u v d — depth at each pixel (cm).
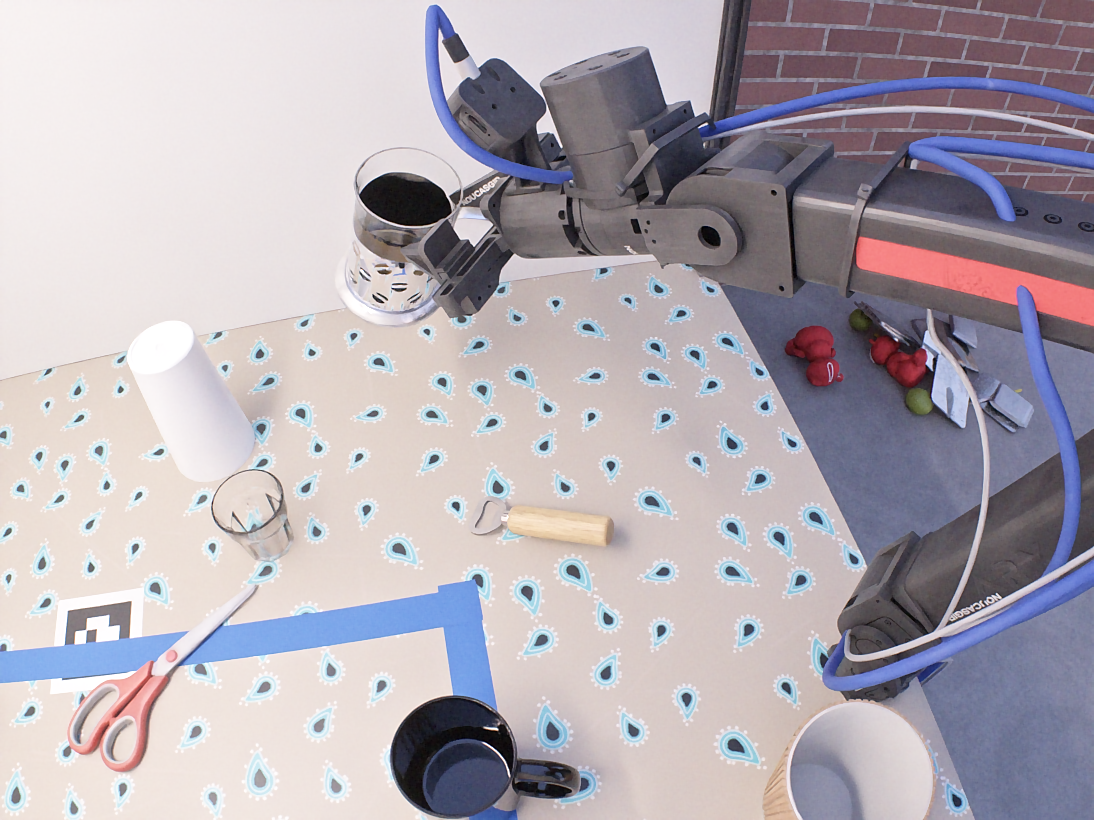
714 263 35.5
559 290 83.3
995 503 37.2
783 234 32.4
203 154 63.5
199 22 53.6
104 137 59.1
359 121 65.0
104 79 54.8
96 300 72.7
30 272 67.5
